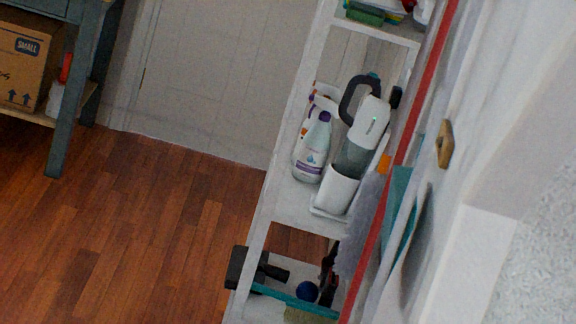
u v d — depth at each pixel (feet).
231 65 18.759
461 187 8.416
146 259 15.465
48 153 17.542
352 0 11.440
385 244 9.743
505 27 8.758
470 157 8.647
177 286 15.056
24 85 16.644
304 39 18.605
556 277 8.831
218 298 15.075
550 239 8.402
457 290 8.463
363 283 11.869
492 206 8.216
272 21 18.551
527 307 9.328
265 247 16.763
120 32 18.654
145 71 18.851
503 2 9.124
